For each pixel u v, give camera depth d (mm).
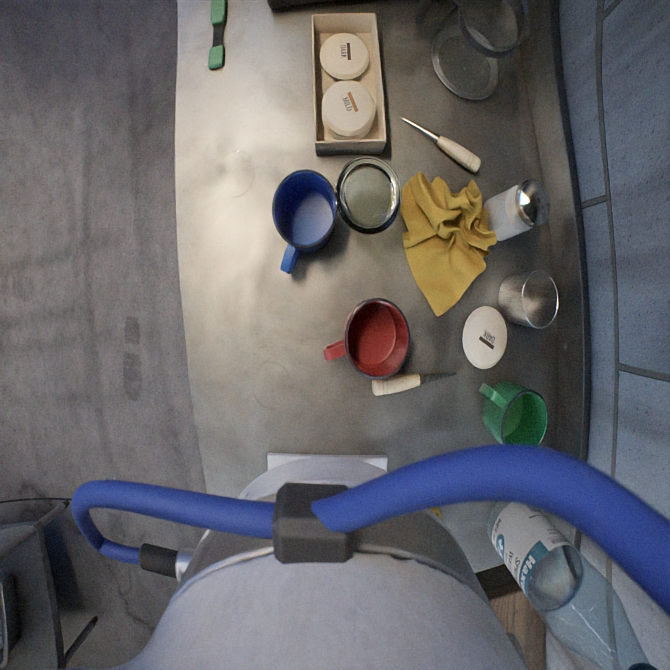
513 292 488
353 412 560
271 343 554
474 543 576
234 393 561
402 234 535
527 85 511
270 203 539
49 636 1325
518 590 587
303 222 537
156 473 1490
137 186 1399
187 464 1483
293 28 516
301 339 553
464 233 517
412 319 549
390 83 522
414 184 503
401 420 560
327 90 488
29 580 1306
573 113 436
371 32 509
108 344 1451
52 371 1466
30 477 1513
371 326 547
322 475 107
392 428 561
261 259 545
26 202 1406
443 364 553
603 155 394
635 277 368
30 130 1380
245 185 538
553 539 416
